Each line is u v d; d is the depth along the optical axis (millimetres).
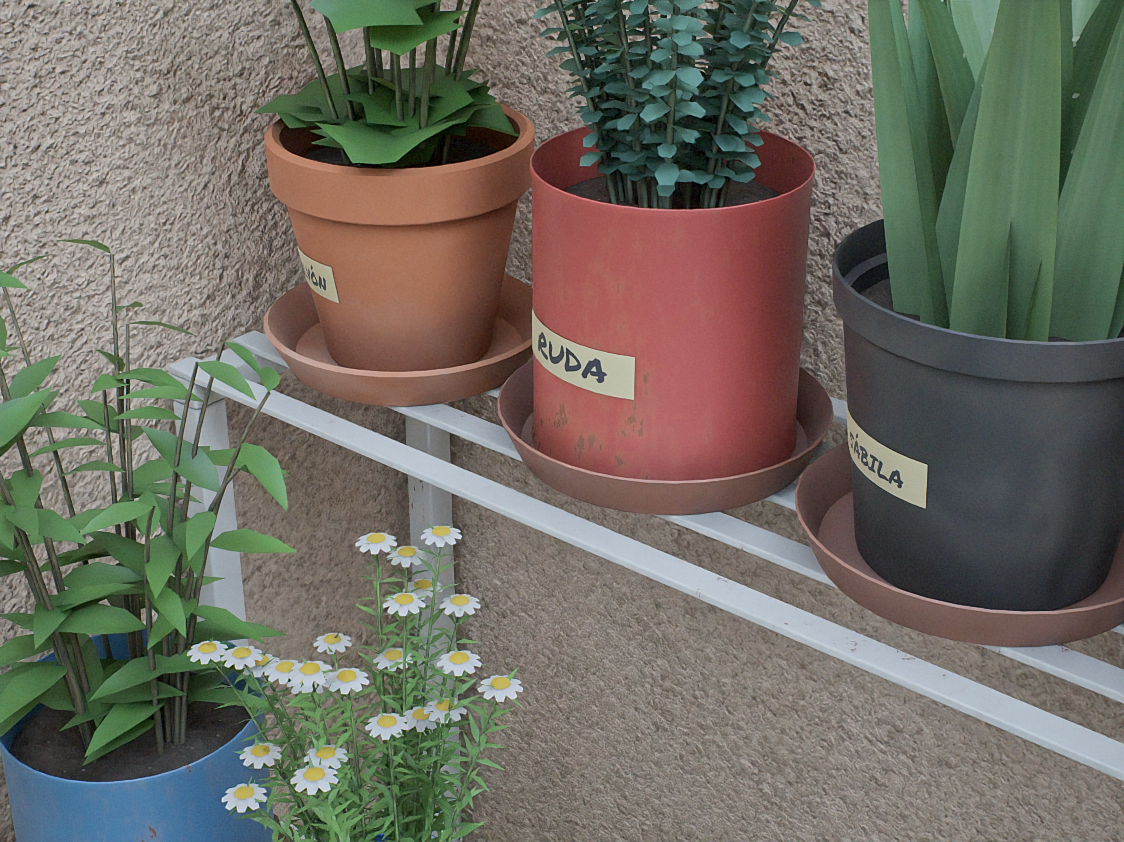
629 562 735
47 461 891
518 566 1094
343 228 831
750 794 1031
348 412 1055
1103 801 869
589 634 1074
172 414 745
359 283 848
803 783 999
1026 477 654
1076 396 635
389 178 807
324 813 639
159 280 913
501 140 900
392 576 1134
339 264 846
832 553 733
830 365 883
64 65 830
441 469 807
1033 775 891
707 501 763
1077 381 627
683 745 1054
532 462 787
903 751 942
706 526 761
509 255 1003
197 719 854
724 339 742
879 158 658
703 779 1053
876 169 825
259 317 975
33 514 722
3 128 815
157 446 765
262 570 1038
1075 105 616
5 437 718
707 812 1061
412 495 1086
